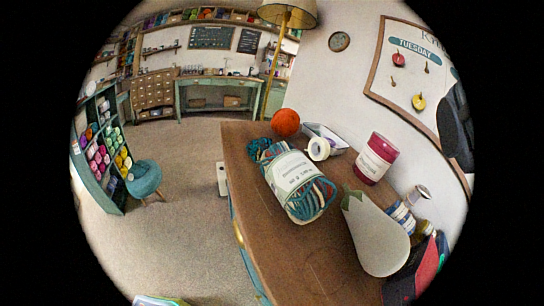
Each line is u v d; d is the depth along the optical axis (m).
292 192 0.131
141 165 0.581
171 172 0.992
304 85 0.664
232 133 0.304
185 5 0.545
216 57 1.710
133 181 0.493
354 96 0.402
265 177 0.176
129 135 1.145
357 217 0.132
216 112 2.366
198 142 1.466
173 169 1.028
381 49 0.208
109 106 0.298
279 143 0.179
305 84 0.654
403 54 0.139
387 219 0.099
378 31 0.178
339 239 0.140
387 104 0.269
